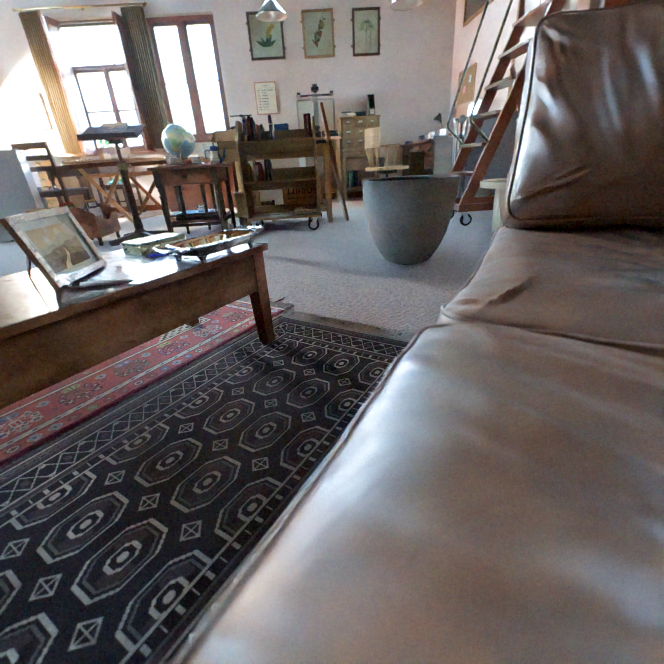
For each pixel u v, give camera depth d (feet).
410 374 1.036
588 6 7.546
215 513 2.070
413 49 17.886
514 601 0.469
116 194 19.081
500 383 0.925
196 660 0.500
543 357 1.009
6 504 2.216
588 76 2.249
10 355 2.044
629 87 2.165
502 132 9.025
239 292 3.529
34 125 18.342
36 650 1.515
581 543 0.535
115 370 3.674
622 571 0.500
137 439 2.691
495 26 13.955
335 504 0.673
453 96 18.401
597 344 1.236
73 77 17.659
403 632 0.457
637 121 2.135
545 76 2.386
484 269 2.035
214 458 2.467
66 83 17.289
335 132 17.439
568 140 2.289
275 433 2.662
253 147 10.230
